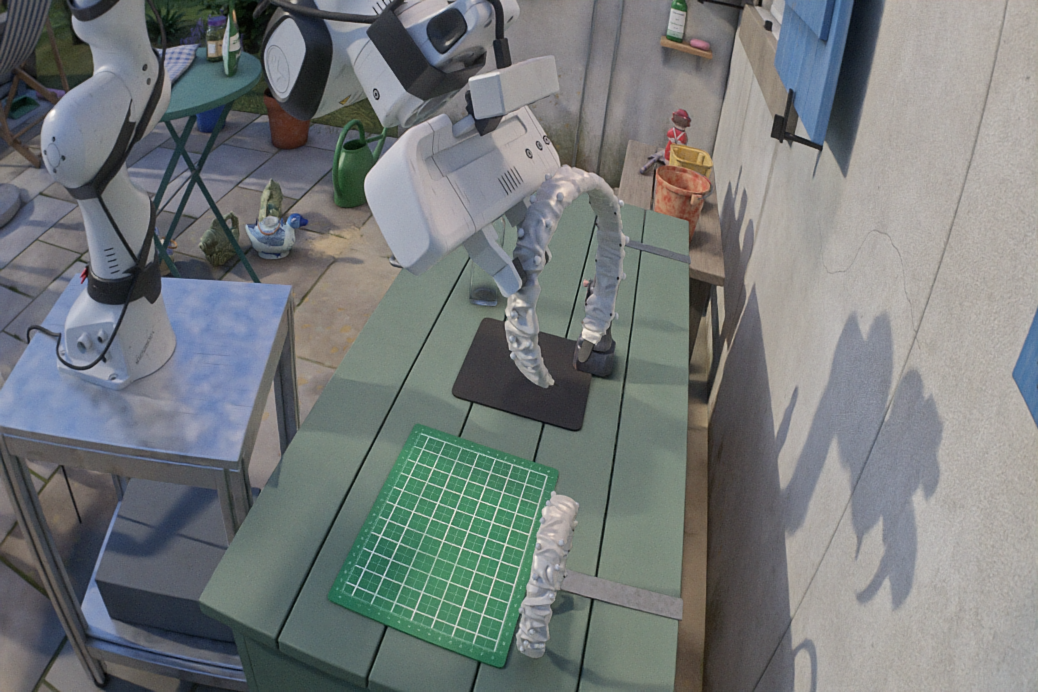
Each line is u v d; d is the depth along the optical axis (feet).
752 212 6.288
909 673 1.809
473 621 2.510
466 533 2.829
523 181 1.771
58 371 2.961
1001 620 1.374
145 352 3.042
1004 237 1.704
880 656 2.054
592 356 3.714
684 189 6.284
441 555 2.723
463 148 1.642
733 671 3.894
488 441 3.275
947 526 1.808
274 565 2.546
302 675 2.471
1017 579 1.347
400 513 2.854
